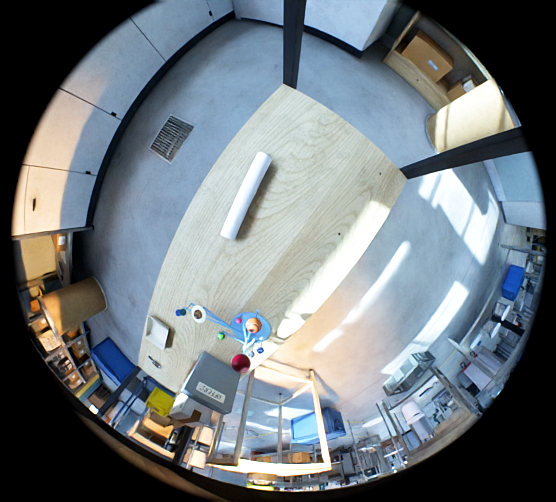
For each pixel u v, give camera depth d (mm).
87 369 968
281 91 430
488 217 743
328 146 467
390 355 969
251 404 1103
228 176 488
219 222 514
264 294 554
